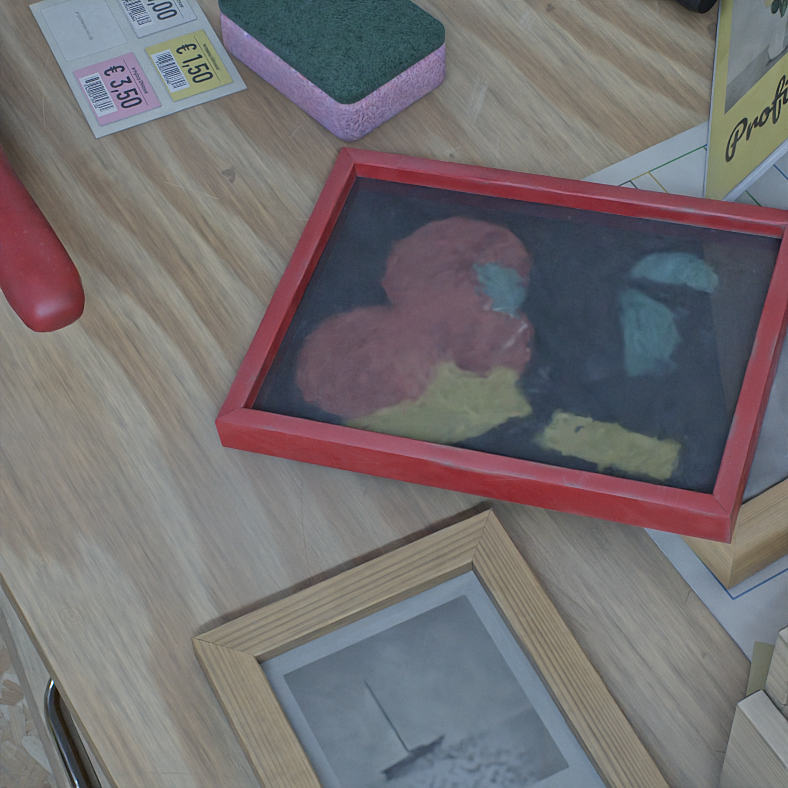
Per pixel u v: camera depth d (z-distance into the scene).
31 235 0.777
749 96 0.872
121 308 0.851
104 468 0.801
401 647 0.739
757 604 0.752
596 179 0.886
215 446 0.806
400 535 0.777
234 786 0.715
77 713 0.736
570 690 0.715
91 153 0.907
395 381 0.807
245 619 0.738
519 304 0.824
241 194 0.889
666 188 0.882
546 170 0.892
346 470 0.797
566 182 0.849
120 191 0.892
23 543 0.780
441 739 0.716
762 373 0.772
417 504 0.786
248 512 0.786
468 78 0.929
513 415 0.788
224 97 0.926
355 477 0.794
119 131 0.915
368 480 0.793
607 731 0.705
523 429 0.783
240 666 0.725
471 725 0.719
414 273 0.842
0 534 0.783
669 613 0.752
